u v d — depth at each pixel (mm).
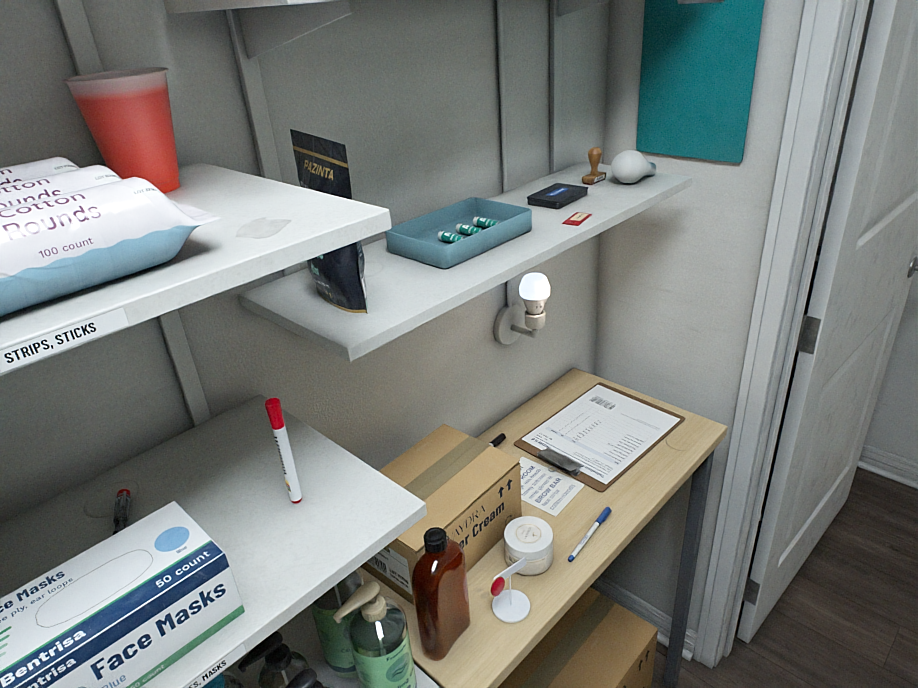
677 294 1450
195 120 776
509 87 1157
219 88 786
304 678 742
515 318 1356
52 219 403
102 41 682
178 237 456
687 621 1847
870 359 1869
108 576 553
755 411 1412
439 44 1013
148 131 621
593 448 1334
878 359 1973
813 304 1370
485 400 1390
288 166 885
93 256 419
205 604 570
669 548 1783
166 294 436
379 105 964
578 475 1265
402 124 1006
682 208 1360
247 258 473
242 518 718
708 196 1310
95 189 431
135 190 438
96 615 517
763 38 1127
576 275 1510
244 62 786
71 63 668
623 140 1394
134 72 660
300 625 1010
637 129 1350
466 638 970
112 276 440
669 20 1216
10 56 630
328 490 749
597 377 1576
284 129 864
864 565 2113
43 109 662
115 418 813
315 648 972
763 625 1947
